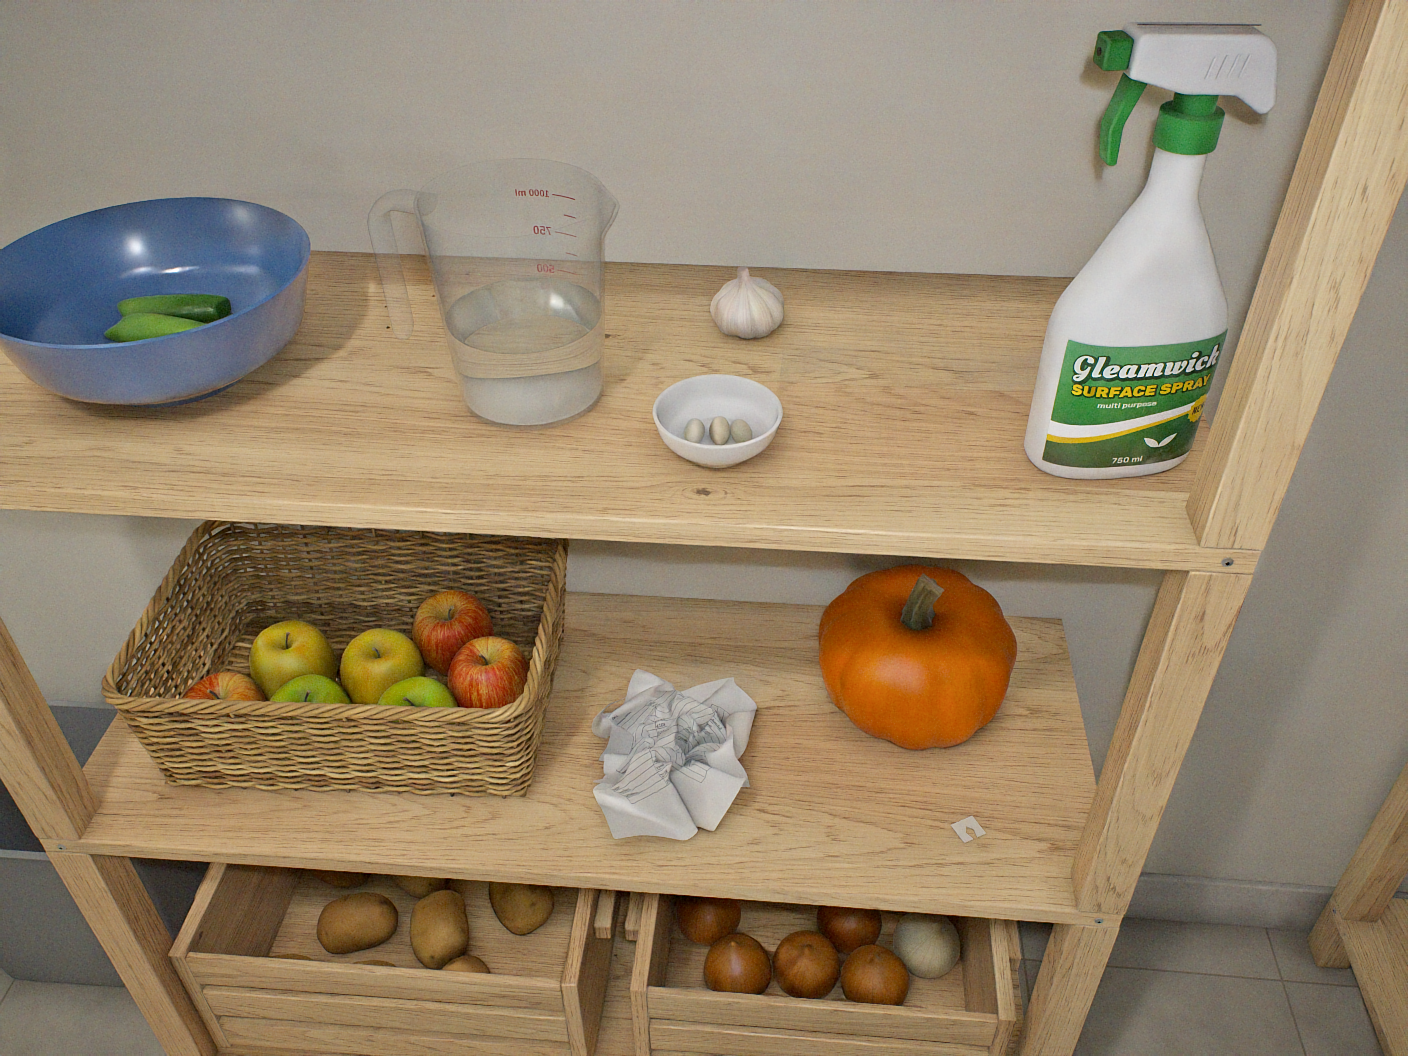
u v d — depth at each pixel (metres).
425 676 1.139
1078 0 0.835
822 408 0.820
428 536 1.139
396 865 0.986
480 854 0.989
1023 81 0.872
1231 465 0.664
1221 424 0.675
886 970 1.259
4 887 1.285
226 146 0.959
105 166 0.979
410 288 0.957
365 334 0.901
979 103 0.885
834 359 0.870
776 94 0.894
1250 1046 1.374
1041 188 0.922
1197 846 1.416
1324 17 0.829
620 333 0.900
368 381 0.850
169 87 0.932
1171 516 0.726
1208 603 0.730
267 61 0.912
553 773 1.054
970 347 0.881
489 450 0.784
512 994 1.143
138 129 0.956
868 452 0.780
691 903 1.328
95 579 1.289
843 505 0.736
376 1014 1.191
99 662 1.376
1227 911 1.474
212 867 1.227
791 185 0.938
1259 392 0.634
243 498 0.745
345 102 0.927
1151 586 1.167
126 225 0.893
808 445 0.786
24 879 1.269
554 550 1.125
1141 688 0.801
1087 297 0.685
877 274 0.971
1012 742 1.078
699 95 0.899
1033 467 0.766
